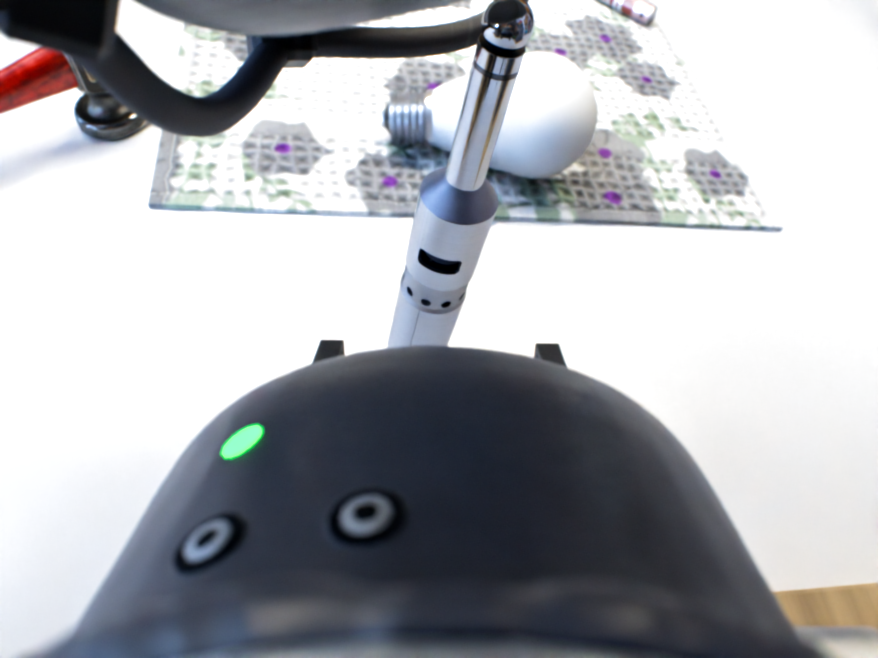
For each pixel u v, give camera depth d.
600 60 0.404
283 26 0.060
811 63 0.465
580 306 0.285
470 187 0.143
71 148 0.283
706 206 0.338
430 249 0.155
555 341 0.271
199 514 0.056
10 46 0.314
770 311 0.306
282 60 0.111
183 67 0.324
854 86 0.458
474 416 0.062
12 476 0.199
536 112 0.276
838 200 0.370
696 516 0.059
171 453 0.213
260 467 0.059
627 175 0.341
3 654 0.172
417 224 0.154
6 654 0.172
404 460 0.056
